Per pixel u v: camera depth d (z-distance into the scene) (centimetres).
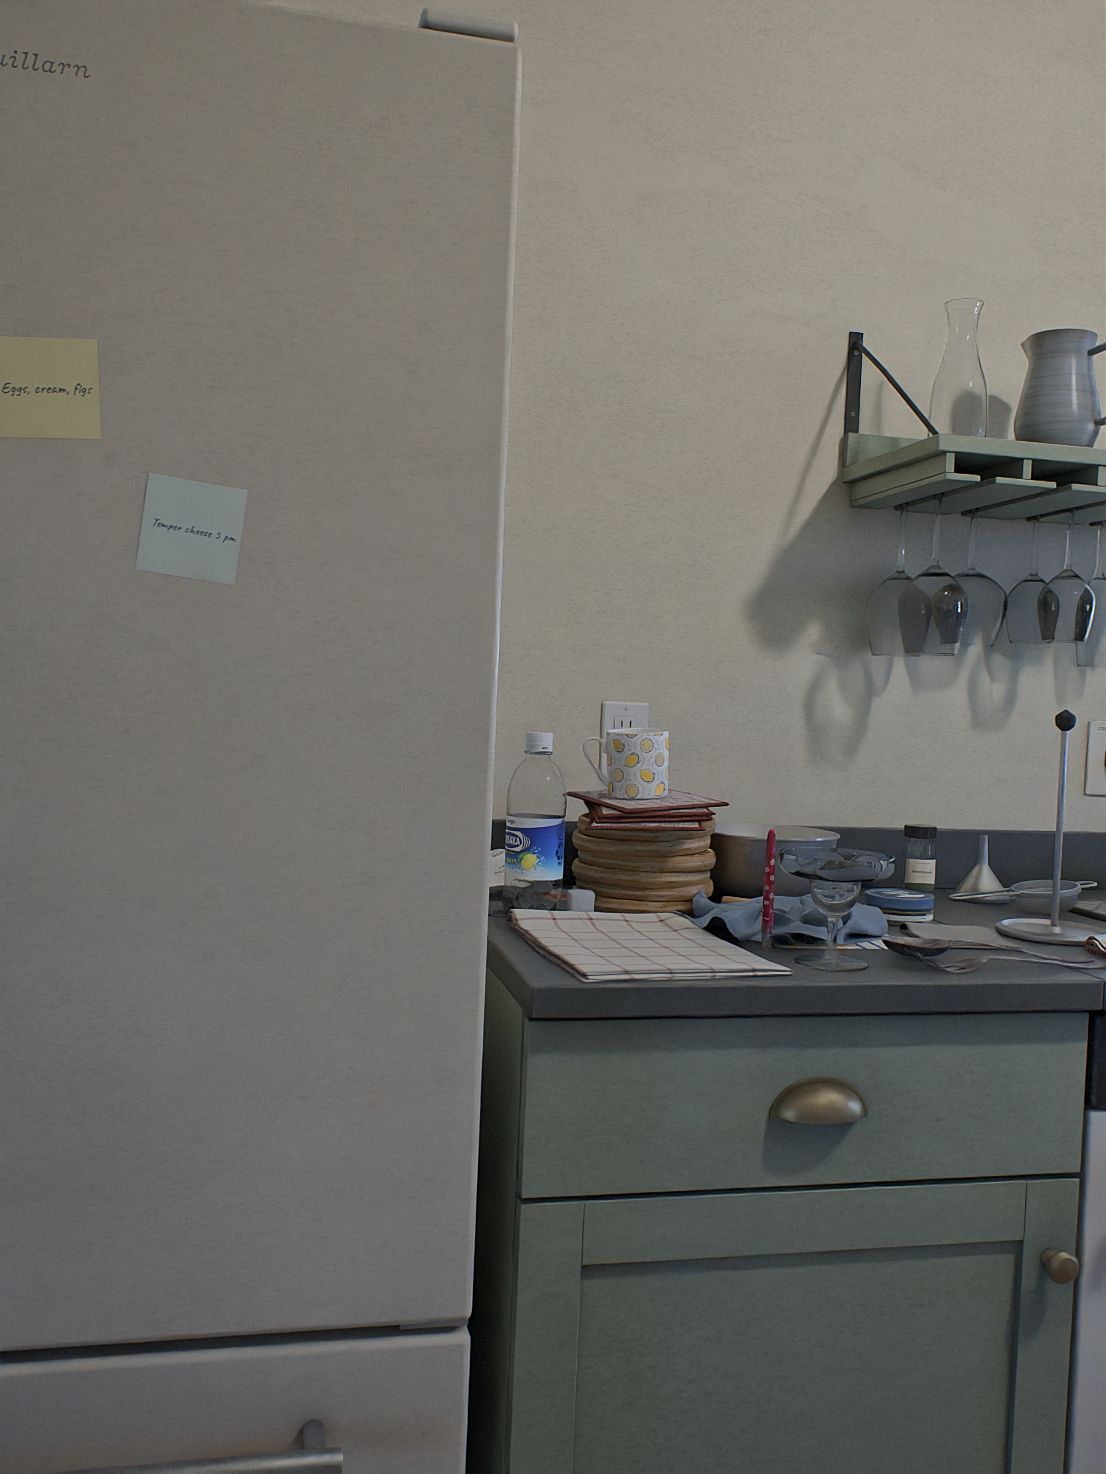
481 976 110.2
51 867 102.0
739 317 189.8
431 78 106.0
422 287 106.6
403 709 107.7
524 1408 124.6
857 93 192.4
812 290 192.1
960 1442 136.3
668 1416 128.8
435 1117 109.7
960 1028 133.4
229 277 103.2
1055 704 204.0
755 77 188.8
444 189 106.7
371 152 105.2
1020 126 198.5
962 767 200.8
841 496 194.5
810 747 195.1
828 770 195.9
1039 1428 137.4
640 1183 126.3
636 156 185.3
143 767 103.3
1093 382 181.7
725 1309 129.7
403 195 105.9
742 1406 130.6
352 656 106.6
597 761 187.8
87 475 101.4
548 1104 123.9
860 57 192.3
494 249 107.8
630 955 133.8
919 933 154.3
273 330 104.1
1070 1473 138.9
